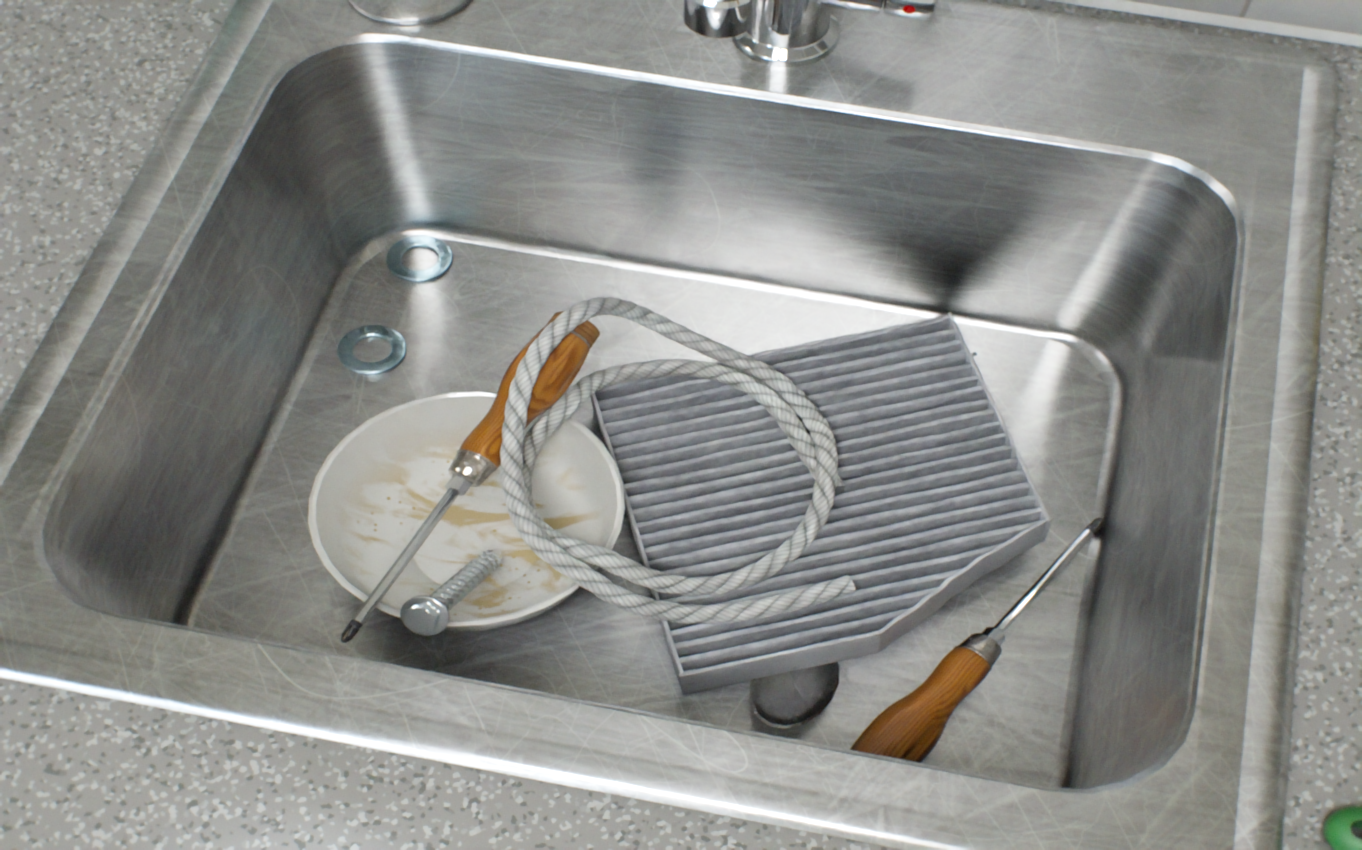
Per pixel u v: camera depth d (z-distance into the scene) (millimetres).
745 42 867
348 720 670
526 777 663
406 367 963
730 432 909
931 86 862
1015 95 860
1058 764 842
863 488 893
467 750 665
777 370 930
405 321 981
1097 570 898
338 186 953
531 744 667
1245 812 658
